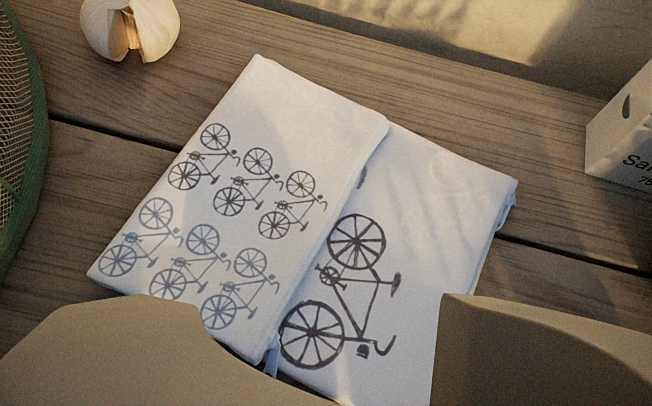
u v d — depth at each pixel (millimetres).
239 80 372
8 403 55
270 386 59
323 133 366
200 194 329
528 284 352
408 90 418
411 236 344
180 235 316
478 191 366
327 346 303
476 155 397
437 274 332
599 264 377
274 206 336
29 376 61
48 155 344
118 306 99
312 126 367
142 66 390
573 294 354
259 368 301
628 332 92
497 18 430
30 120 330
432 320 318
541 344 92
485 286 346
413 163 369
